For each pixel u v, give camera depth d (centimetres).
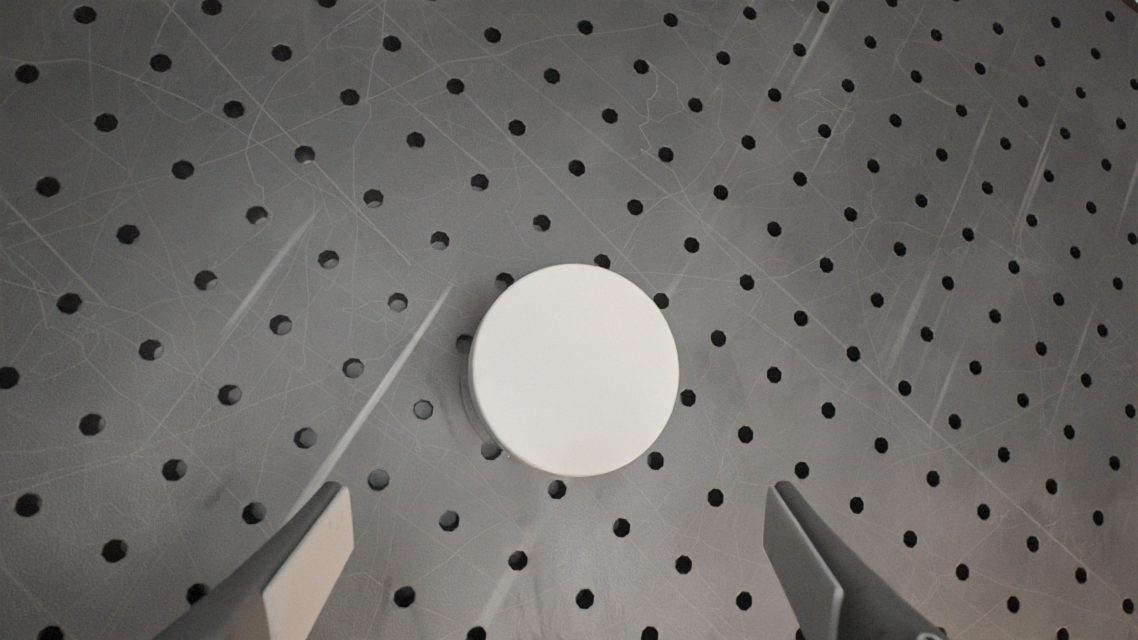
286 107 21.0
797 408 23.8
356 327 20.4
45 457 17.9
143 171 19.7
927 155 27.2
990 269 27.1
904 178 26.7
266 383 19.5
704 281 23.7
